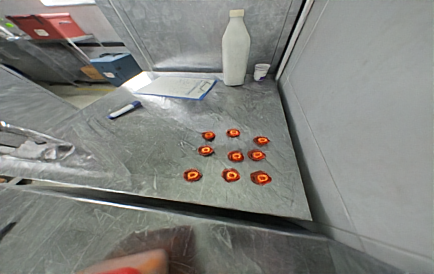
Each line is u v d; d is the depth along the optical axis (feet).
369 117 0.498
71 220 0.629
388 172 0.412
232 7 1.336
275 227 0.634
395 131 0.410
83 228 0.604
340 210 0.563
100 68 6.254
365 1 0.595
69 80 7.429
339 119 0.645
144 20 1.542
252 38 1.576
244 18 1.407
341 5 0.757
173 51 1.854
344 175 0.570
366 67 0.541
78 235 0.586
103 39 6.443
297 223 0.875
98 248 0.551
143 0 1.373
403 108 0.398
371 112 0.493
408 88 0.393
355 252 0.426
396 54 0.439
